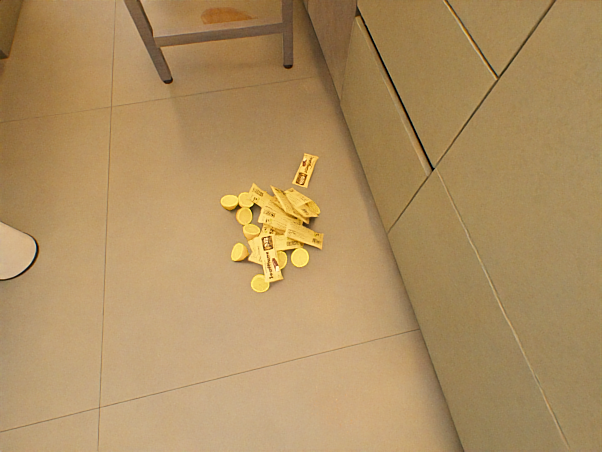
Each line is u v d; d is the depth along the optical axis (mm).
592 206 364
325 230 1143
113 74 1447
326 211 1175
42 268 1063
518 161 455
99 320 997
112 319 999
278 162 1262
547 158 409
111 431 875
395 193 897
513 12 417
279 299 1036
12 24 1542
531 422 531
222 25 1265
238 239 1121
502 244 518
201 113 1361
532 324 487
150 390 919
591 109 345
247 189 1208
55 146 1273
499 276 540
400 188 859
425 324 867
